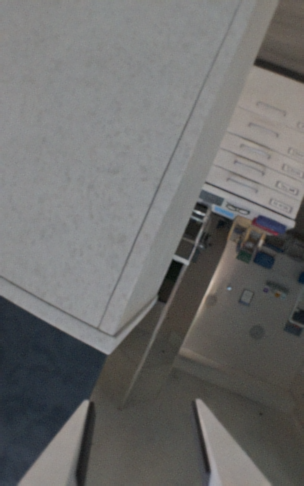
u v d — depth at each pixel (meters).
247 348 5.788
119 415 3.199
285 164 1.461
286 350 5.665
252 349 5.772
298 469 3.336
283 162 1.464
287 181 1.456
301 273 5.552
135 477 2.316
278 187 1.461
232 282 5.909
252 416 4.464
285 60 1.483
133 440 2.834
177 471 2.586
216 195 1.526
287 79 1.479
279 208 1.455
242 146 1.500
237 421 4.114
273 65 1.561
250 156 1.491
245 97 1.509
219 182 1.508
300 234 5.308
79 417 0.097
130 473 2.342
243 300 5.844
